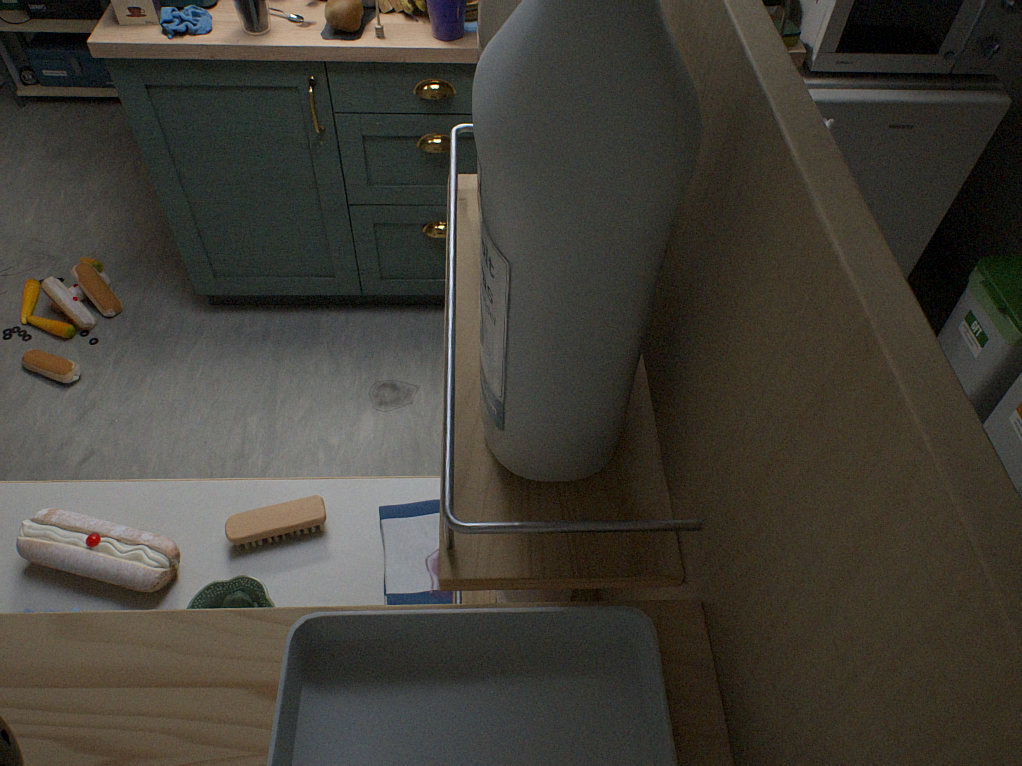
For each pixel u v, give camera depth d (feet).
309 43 5.677
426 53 5.734
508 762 1.057
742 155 1.038
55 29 9.435
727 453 1.106
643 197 0.929
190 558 3.080
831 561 0.788
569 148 0.903
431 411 7.270
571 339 1.110
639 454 1.481
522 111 0.913
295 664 1.080
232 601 2.831
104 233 8.707
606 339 1.118
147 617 1.183
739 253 1.051
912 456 0.642
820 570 0.813
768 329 0.950
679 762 1.077
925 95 5.886
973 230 8.399
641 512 1.401
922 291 8.528
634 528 1.207
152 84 5.933
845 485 0.757
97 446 6.907
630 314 1.097
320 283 7.596
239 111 6.158
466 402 1.547
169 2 5.868
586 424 1.279
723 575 1.127
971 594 0.567
